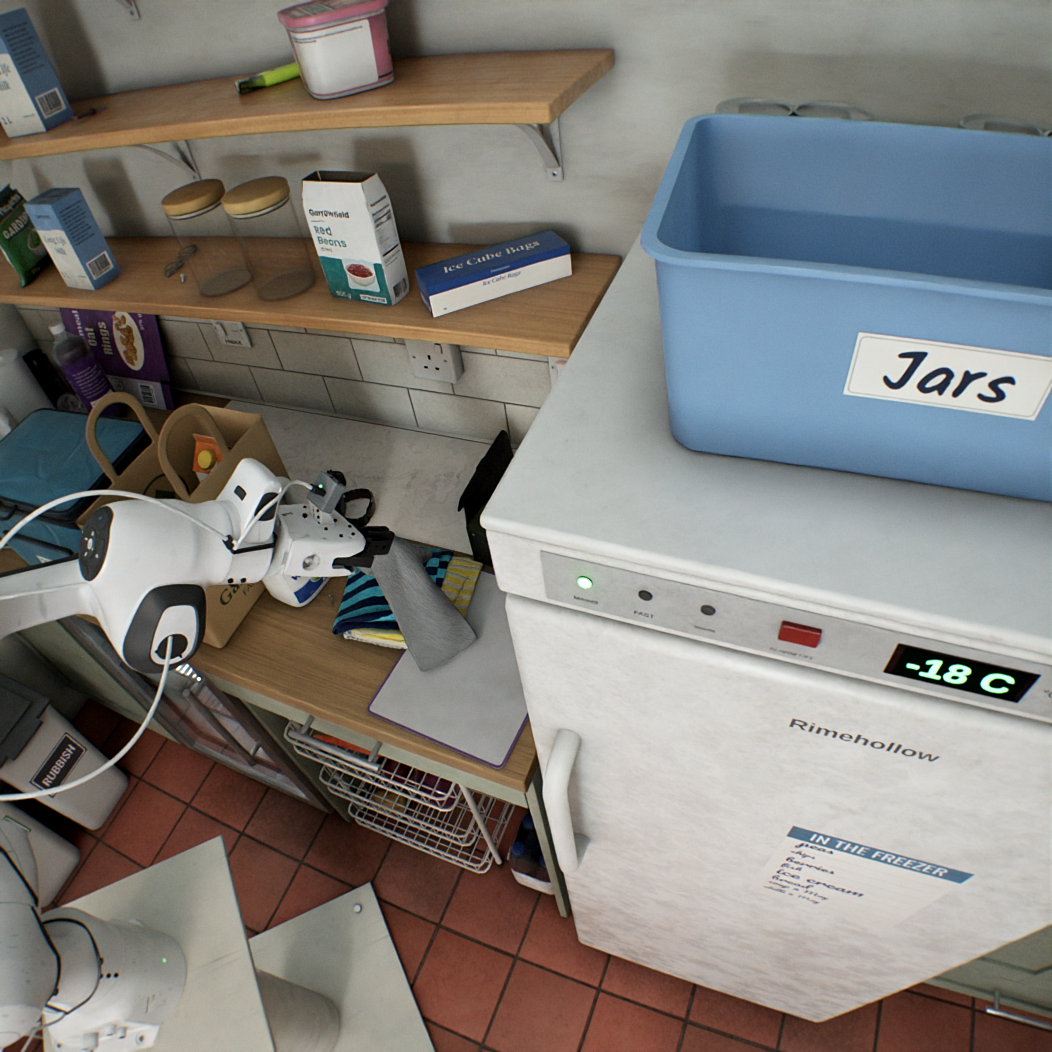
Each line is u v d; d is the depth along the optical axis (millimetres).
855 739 461
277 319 967
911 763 457
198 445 1074
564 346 815
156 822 1791
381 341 1246
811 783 531
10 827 723
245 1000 875
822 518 409
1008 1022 1233
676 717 533
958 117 662
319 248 911
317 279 1017
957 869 550
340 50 694
